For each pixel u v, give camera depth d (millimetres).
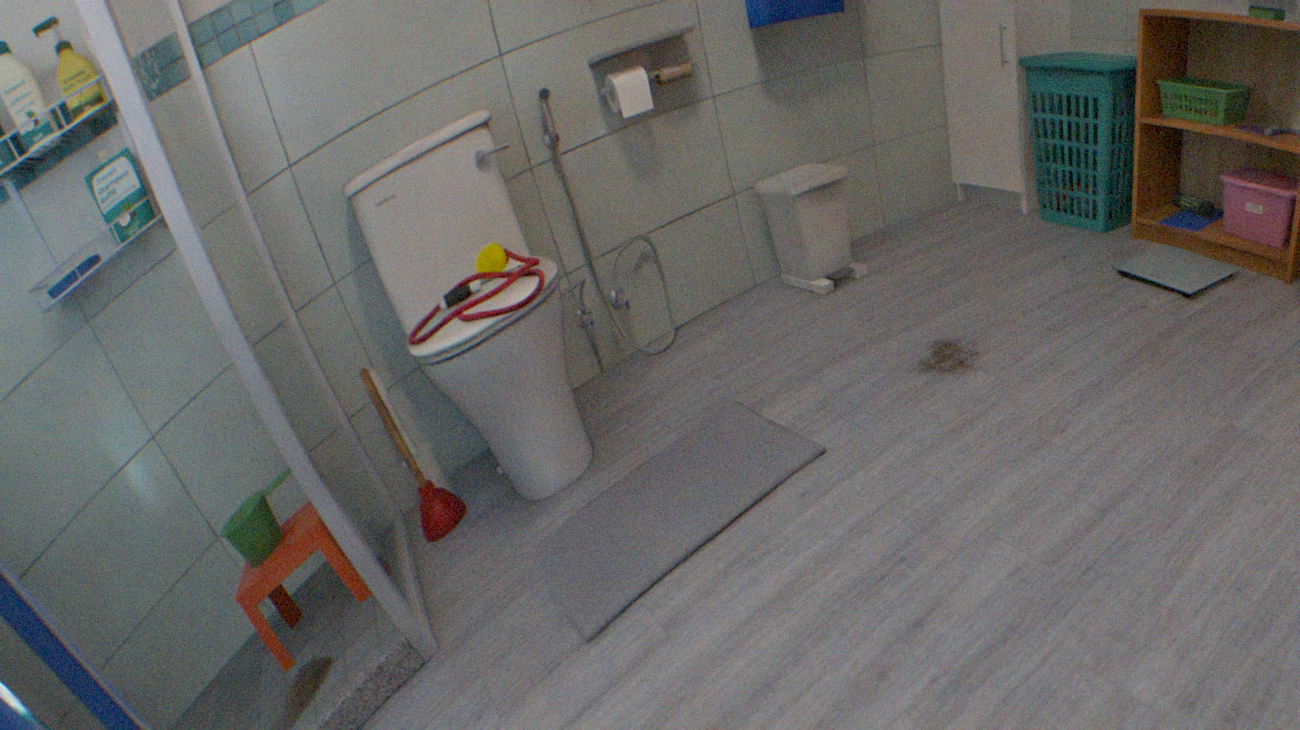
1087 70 1773
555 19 1018
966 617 1020
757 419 1375
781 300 1862
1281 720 912
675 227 1628
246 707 763
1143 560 1106
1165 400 1433
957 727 895
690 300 1787
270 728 741
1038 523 1160
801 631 997
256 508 705
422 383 1168
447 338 844
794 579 1069
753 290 1942
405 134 849
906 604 1035
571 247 1385
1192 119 1817
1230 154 2030
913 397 1437
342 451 1024
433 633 978
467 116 880
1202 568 1097
